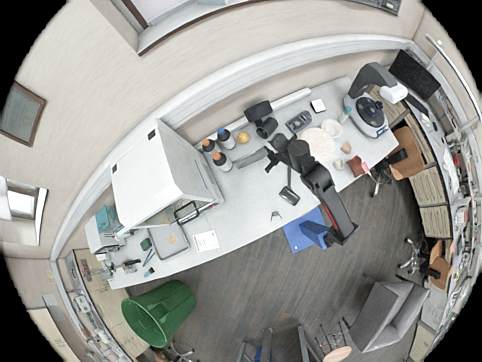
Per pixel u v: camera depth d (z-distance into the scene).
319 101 0.841
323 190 0.417
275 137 0.446
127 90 0.390
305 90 0.864
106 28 0.146
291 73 0.707
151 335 0.950
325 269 1.398
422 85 0.535
